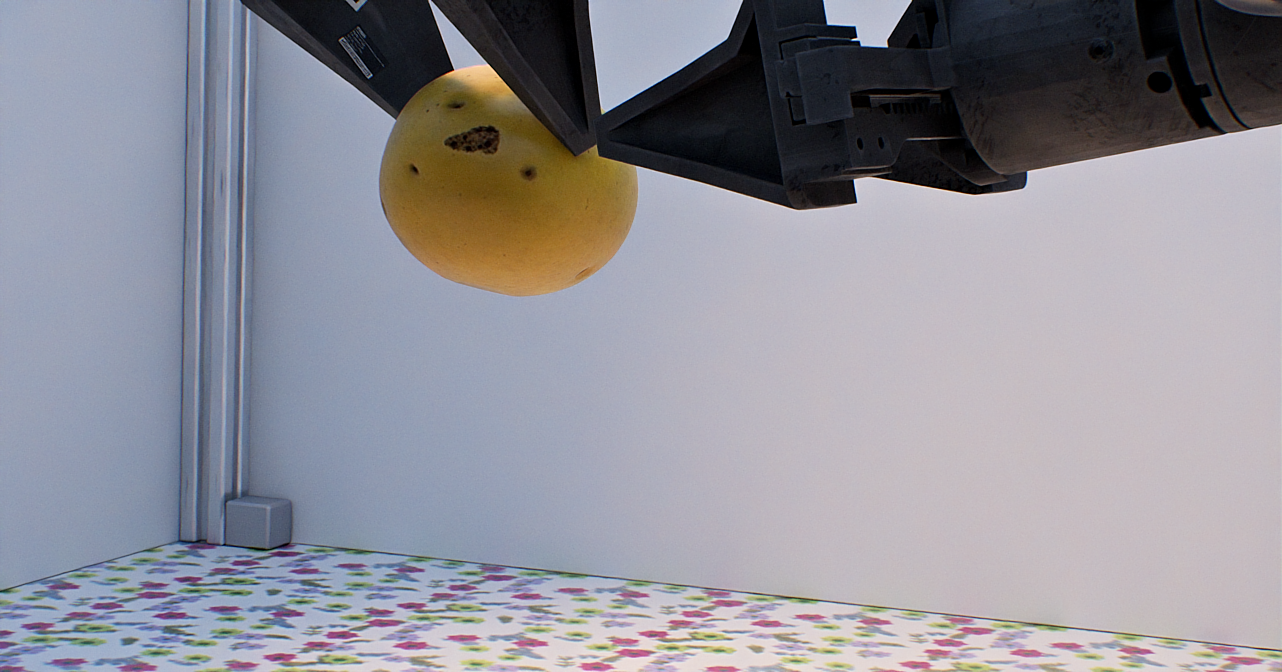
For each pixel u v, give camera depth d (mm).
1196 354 1222
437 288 1376
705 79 613
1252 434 1215
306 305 1408
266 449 1425
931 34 620
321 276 1403
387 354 1391
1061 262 1244
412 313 1383
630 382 1337
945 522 1276
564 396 1352
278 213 1411
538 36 658
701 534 1327
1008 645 1210
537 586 1320
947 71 601
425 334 1381
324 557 1383
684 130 625
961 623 1259
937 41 617
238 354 1414
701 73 608
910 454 1281
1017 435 1259
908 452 1281
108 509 1347
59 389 1296
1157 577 1237
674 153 628
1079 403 1246
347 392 1402
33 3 1253
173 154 1386
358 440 1402
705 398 1321
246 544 1401
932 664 1162
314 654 1140
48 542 1296
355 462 1404
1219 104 579
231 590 1281
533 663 1136
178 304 1401
